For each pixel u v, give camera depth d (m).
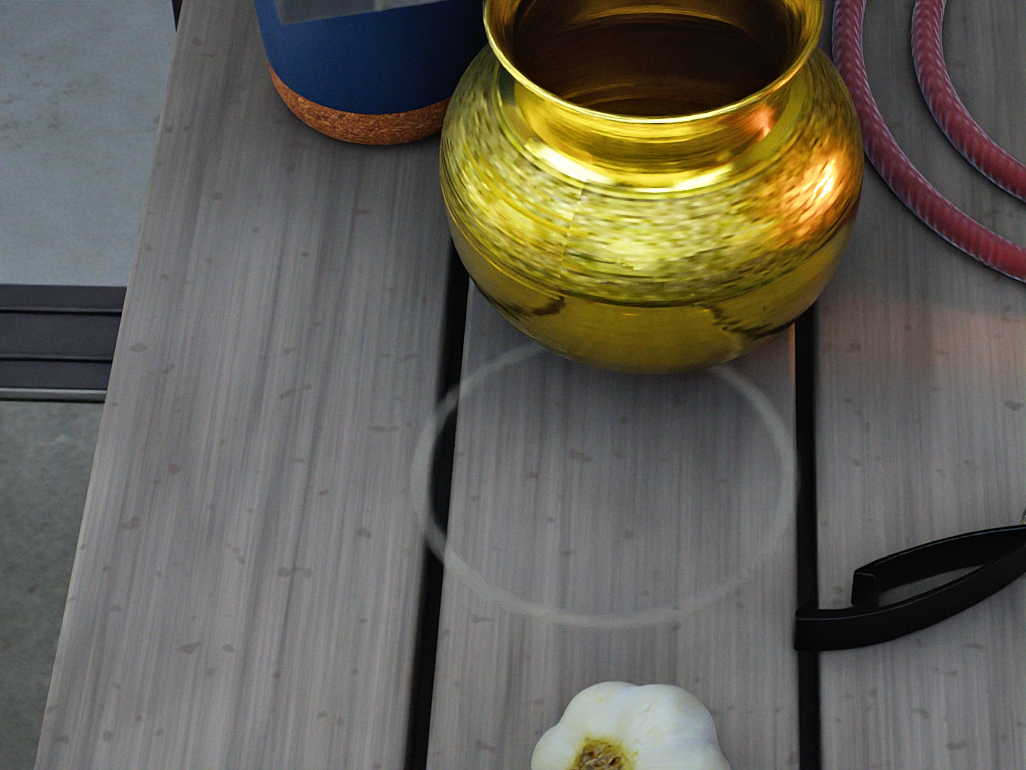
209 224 0.853
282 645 0.752
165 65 1.848
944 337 0.816
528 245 0.762
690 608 0.757
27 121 1.818
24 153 1.799
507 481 0.786
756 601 0.758
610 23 0.834
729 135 0.750
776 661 0.745
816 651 0.762
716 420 0.799
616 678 0.743
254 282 0.837
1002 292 0.827
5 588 1.578
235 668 0.748
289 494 0.785
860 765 0.724
